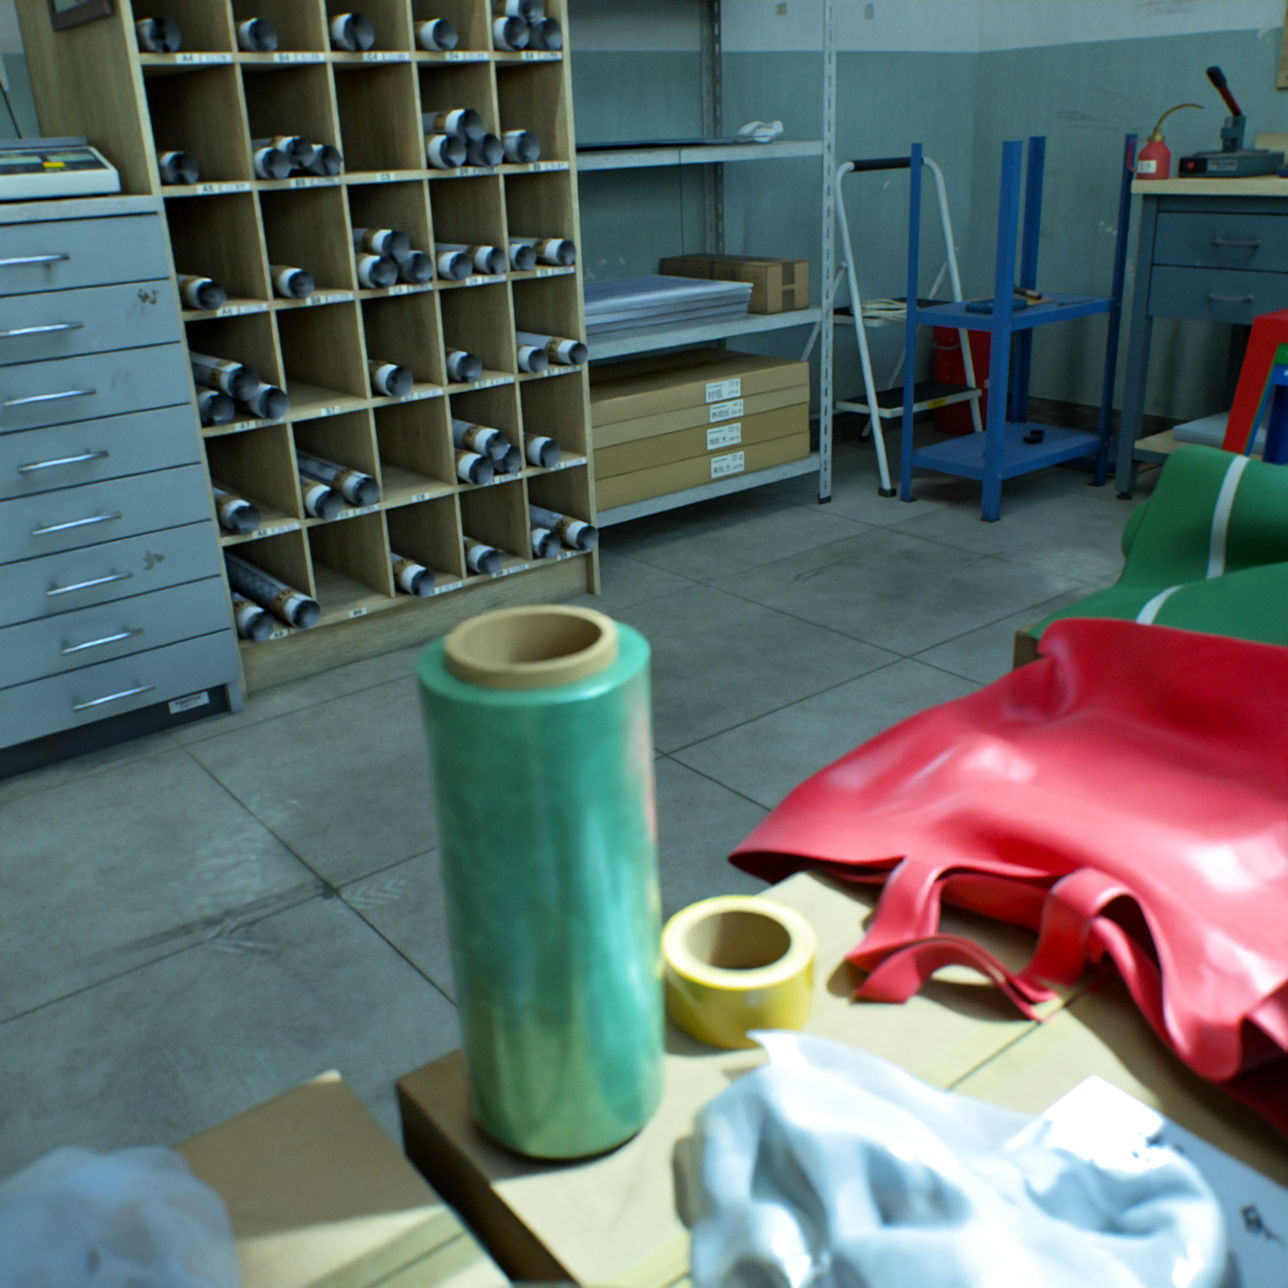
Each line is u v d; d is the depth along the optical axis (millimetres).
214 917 1713
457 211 2559
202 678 2248
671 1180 703
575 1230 673
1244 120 3115
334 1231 692
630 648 661
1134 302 3176
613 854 650
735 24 3380
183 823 1957
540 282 2681
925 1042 799
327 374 2478
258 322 2263
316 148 2178
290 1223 698
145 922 1709
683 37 3290
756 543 3141
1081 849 937
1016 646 1436
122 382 2027
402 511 2747
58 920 1721
